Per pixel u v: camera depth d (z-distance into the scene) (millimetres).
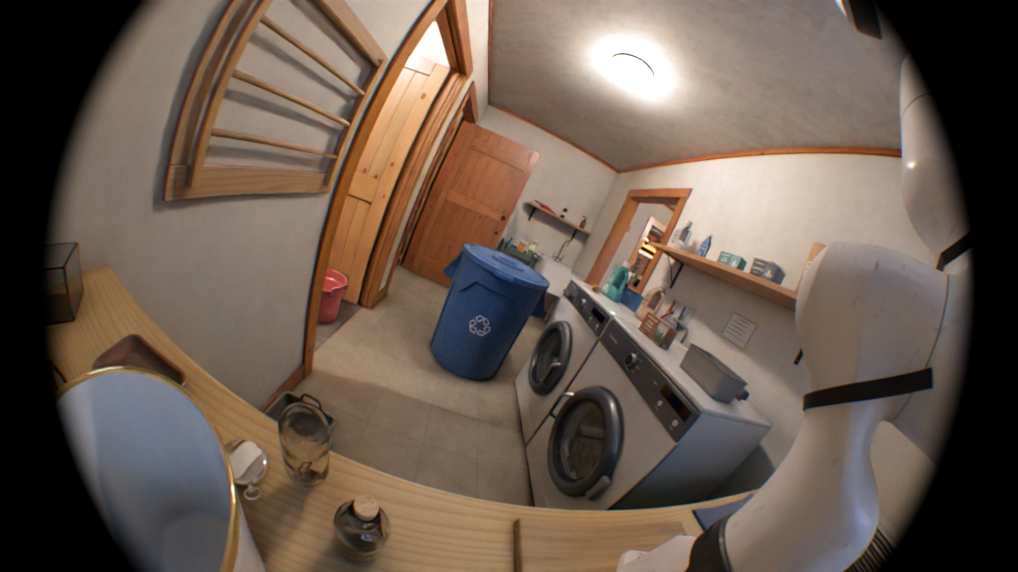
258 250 590
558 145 3387
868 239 478
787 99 689
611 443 830
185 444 63
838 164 632
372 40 566
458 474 1136
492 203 3205
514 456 1403
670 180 2285
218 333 483
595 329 1343
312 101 527
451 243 3318
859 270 76
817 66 377
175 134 180
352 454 955
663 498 748
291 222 713
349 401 1219
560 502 945
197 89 175
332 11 334
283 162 549
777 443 694
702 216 1737
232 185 385
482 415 1631
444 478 1079
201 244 358
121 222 125
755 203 1248
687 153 1988
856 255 81
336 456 207
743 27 521
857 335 71
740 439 691
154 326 147
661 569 128
